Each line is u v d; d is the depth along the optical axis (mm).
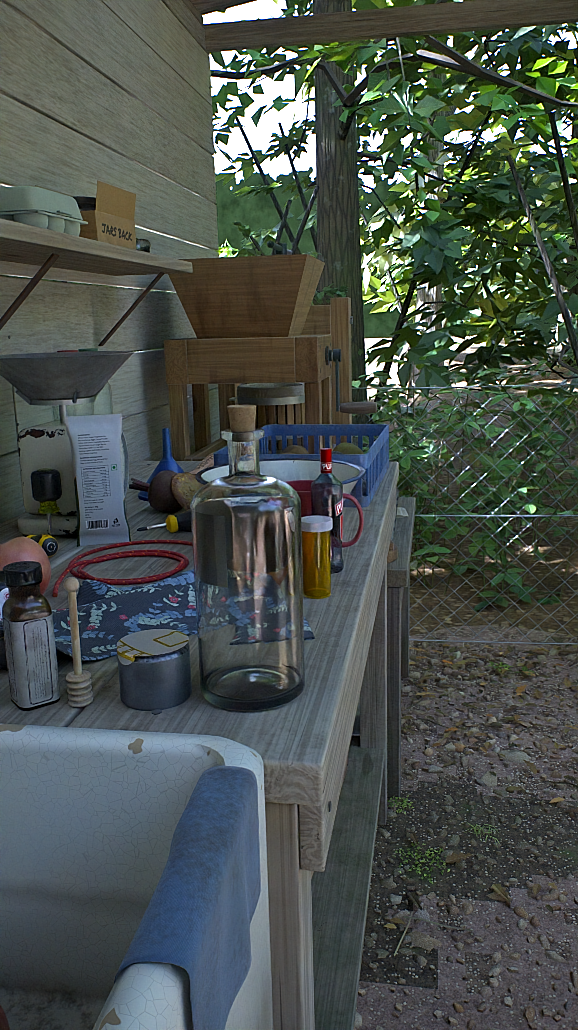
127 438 1948
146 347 2064
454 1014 1447
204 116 2558
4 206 1211
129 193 1521
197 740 583
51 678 696
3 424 1385
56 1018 621
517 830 1958
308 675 747
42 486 1187
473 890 1758
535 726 2455
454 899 1726
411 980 1523
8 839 613
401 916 1684
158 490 1375
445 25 2438
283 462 1398
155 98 2112
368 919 1680
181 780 578
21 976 640
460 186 5348
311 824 649
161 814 587
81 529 1192
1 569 915
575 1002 1464
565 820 1983
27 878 618
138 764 581
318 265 2067
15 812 607
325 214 4841
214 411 2717
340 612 906
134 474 1786
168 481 1378
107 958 623
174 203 2276
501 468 3572
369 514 1360
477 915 1685
